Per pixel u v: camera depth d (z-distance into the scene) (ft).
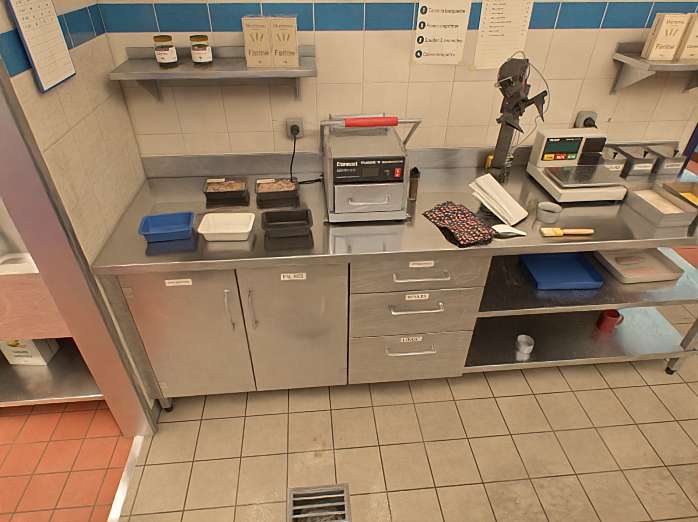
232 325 5.396
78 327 5.031
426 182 6.544
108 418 6.602
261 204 5.963
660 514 5.538
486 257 5.317
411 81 6.173
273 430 6.457
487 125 6.663
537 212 5.675
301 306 5.508
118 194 5.608
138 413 6.048
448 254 5.160
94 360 5.367
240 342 5.785
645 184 6.099
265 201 6.033
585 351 6.926
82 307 4.865
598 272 6.524
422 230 5.449
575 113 6.680
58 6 4.423
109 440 6.311
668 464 6.072
